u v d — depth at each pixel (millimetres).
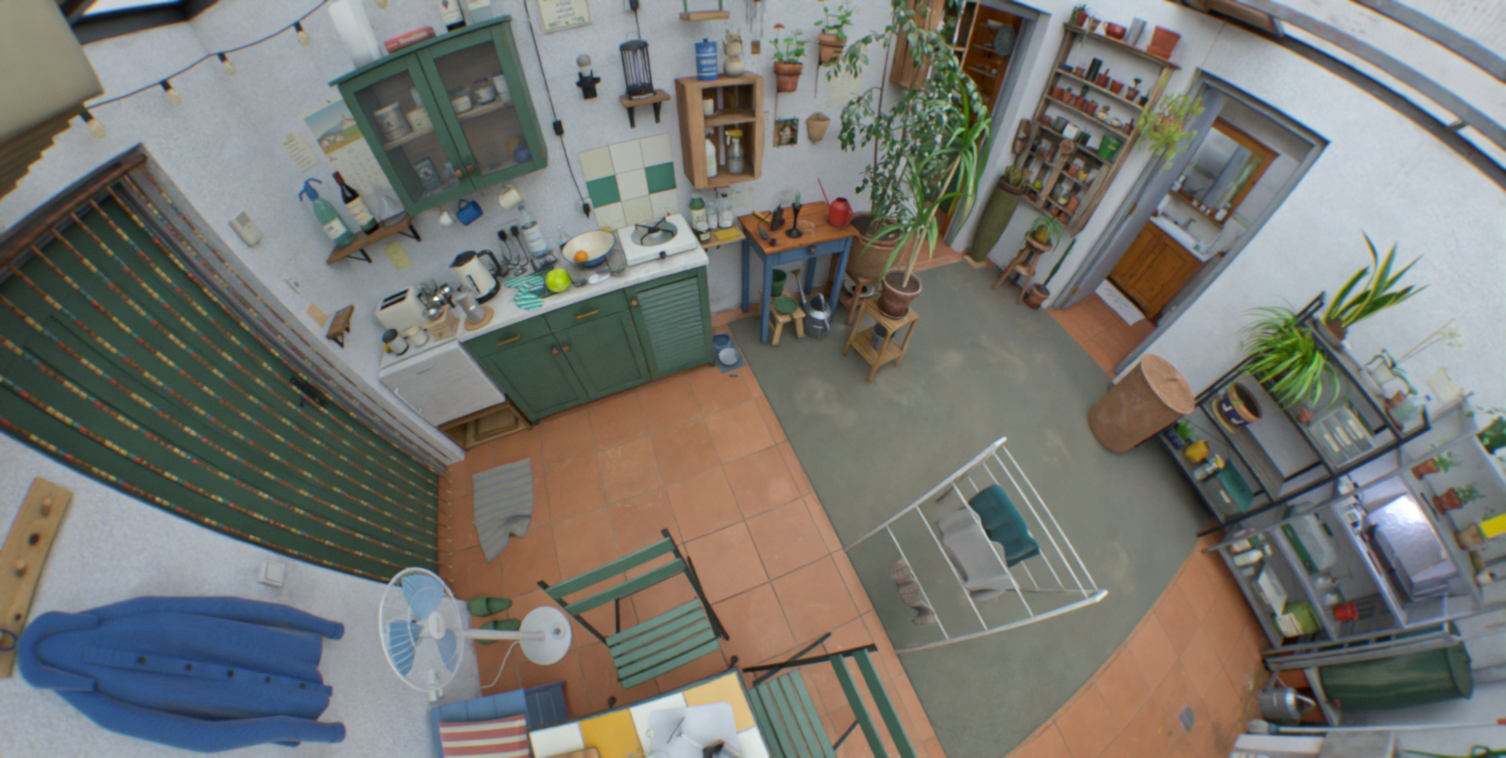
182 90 422
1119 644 1273
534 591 1625
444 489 1774
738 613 1582
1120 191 1774
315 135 900
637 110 1442
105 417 326
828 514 1839
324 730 511
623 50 1128
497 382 1767
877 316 1998
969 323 2604
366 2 689
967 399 2210
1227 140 1592
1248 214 1654
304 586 737
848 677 894
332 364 1196
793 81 1436
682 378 2362
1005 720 1187
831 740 1239
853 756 1191
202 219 578
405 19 798
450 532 1778
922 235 1621
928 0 1201
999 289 2848
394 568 1329
